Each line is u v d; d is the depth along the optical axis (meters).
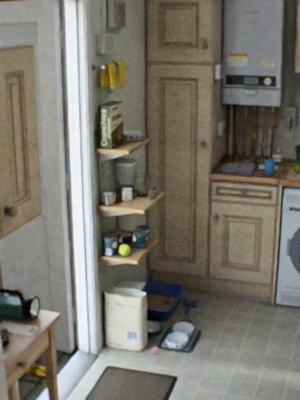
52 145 3.108
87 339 3.434
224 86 4.019
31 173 2.079
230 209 3.950
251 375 3.235
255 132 4.338
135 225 3.965
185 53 3.756
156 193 3.501
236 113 4.267
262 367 3.310
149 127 3.970
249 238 3.964
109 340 3.527
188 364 3.356
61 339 3.443
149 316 3.851
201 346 3.544
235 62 3.947
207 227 4.037
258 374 3.243
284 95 4.197
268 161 3.816
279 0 3.746
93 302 3.370
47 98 3.044
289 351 3.467
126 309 3.438
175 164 3.986
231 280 4.154
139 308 3.406
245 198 3.896
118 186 3.564
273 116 4.192
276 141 4.307
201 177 3.952
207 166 3.918
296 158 4.295
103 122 3.142
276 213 3.859
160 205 4.106
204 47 3.672
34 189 2.110
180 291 4.145
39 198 2.152
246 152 4.401
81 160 3.138
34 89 2.044
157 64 3.835
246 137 4.370
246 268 4.034
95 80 3.132
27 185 2.067
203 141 3.880
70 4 2.907
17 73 1.934
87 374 3.262
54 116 3.056
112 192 3.323
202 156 3.910
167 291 4.182
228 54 3.947
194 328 3.757
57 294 3.363
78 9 2.914
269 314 3.920
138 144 3.293
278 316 3.891
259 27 3.834
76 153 3.123
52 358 2.296
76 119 3.069
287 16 4.038
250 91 3.944
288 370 3.272
